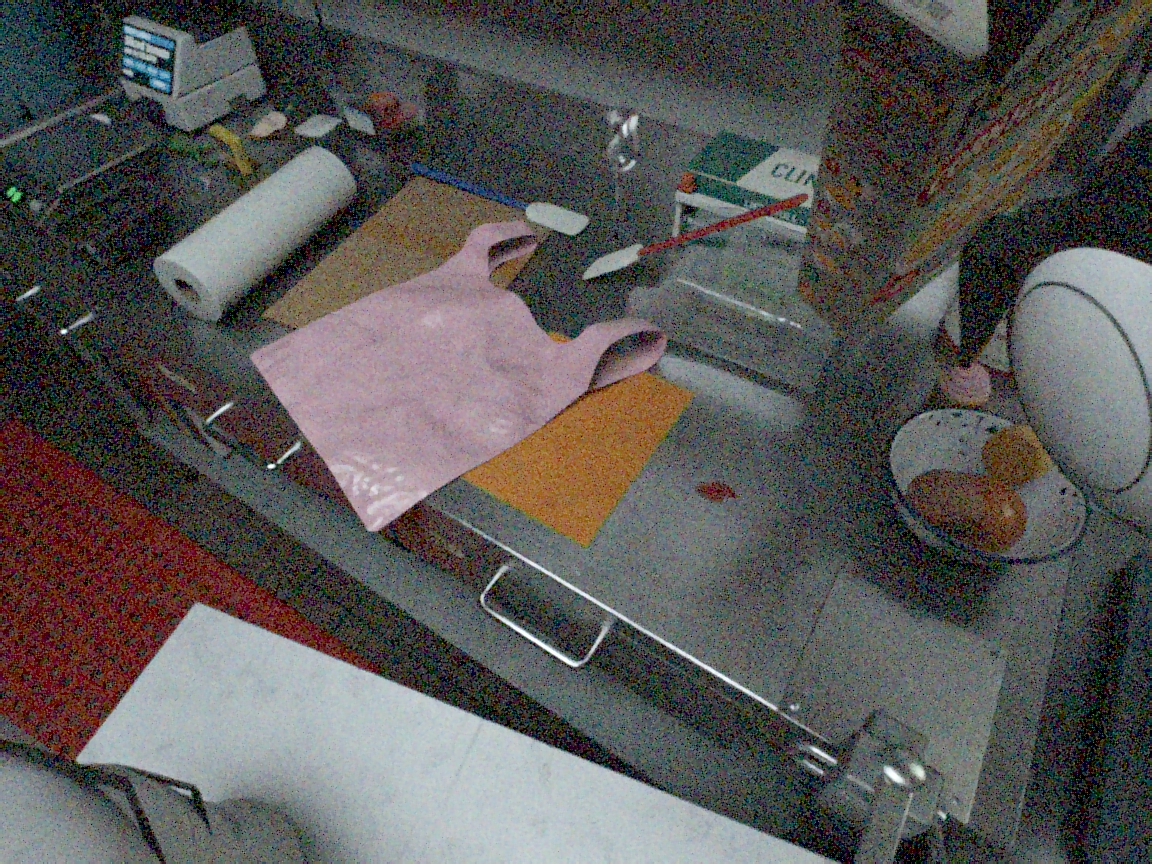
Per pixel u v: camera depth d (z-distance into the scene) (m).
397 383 0.880
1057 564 0.715
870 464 0.800
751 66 1.000
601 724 1.251
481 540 0.757
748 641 0.667
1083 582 1.039
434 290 0.982
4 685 1.550
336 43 1.388
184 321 0.977
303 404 0.869
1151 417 0.126
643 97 1.130
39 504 1.861
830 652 0.654
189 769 0.614
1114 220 0.130
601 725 1.250
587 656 0.766
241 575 1.716
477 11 0.111
